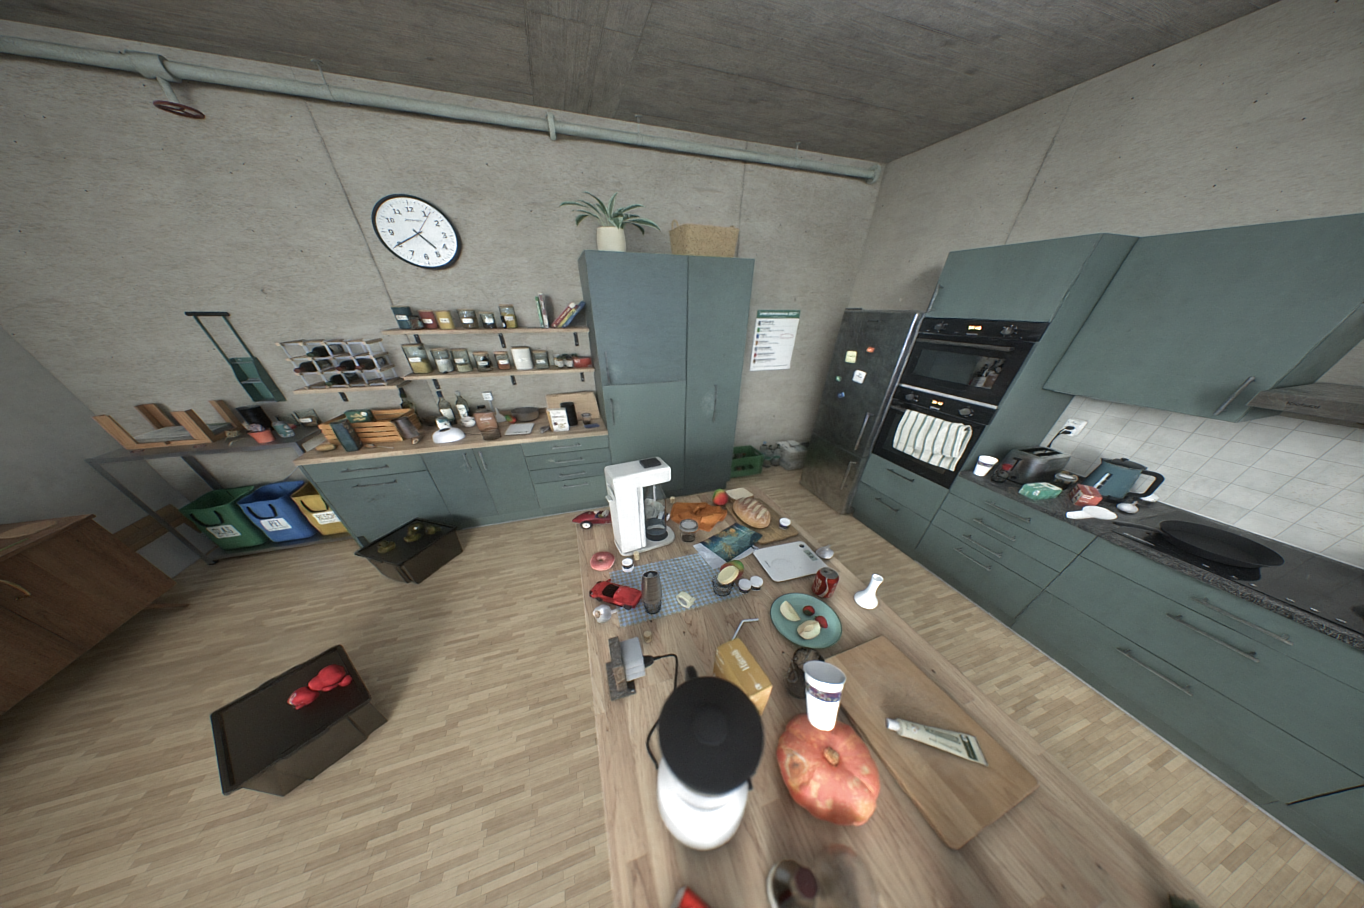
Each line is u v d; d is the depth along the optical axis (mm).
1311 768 1071
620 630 962
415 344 2207
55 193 1575
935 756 685
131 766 1291
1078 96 1655
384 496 2253
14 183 1530
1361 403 957
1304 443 1282
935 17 1277
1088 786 1266
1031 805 634
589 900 1013
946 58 1488
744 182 2386
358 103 1649
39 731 1391
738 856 571
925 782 648
